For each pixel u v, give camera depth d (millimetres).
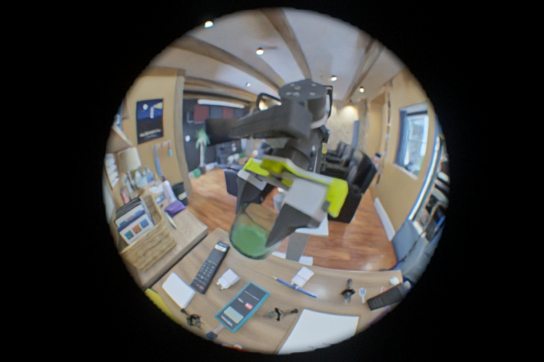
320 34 499
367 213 1602
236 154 4804
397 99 803
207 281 181
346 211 1370
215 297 154
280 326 103
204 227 389
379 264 698
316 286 204
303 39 674
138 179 679
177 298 97
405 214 783
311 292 189
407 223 676
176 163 1587
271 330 92
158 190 590
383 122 2010
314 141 156
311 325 96
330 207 96
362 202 1930
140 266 96
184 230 346
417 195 596
